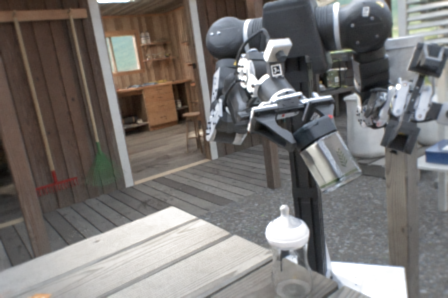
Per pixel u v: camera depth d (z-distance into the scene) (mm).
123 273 770
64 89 3457
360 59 811
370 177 3219
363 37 762
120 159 3834
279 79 628
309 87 855
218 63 885
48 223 3199
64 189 3538
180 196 3405
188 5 4122
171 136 6495
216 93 867
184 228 943
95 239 953
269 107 580
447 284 1730
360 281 1052
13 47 3182
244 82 677
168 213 1056
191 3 4133
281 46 596
